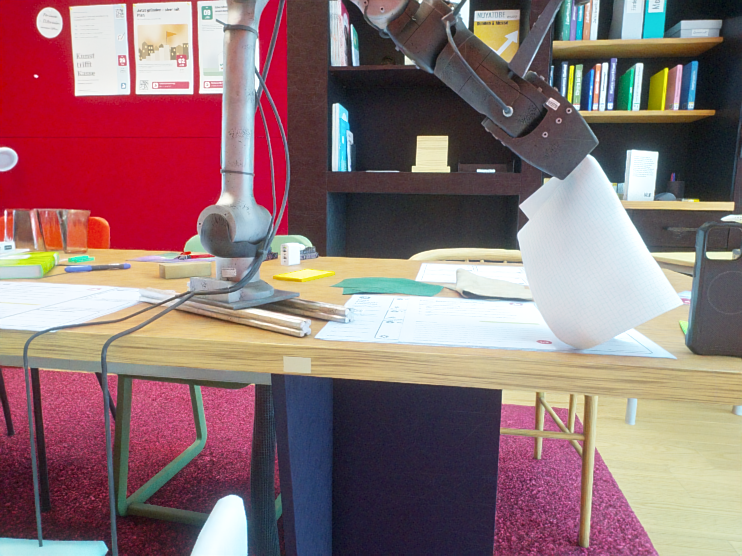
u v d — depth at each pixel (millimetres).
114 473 1426
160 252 1569
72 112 2616
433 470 1028
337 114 2453
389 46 2749
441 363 600
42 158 2677
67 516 1465
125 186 2630
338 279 1120
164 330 680
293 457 773
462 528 1036
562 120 607
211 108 2506
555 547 1371
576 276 609
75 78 2588
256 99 809
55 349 675
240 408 2222
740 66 2186
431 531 1047
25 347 646
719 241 2258
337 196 2710
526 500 1580
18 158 2697
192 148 2549
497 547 1373
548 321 625
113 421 2075
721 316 599
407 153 2813
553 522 1479
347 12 2545
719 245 2260
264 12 2404
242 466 1749
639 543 1398
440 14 616
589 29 2425
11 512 1477
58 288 949
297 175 2494
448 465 1022
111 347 662
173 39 2483
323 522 996
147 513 1448
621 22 2422
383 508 1056
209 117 2514
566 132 611
